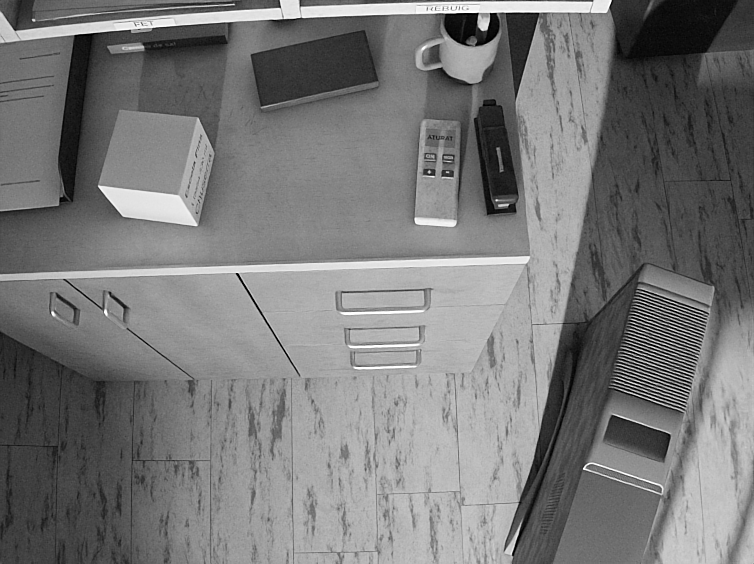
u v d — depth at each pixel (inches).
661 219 79.43
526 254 41.24
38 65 44.52
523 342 75.99
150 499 72.10
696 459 72.39
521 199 42.12
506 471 72.50
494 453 73.00
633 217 79.52
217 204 42.28
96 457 73.26
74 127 42.60
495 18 41.56
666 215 79.55
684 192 80.26
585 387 64.41
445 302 49.06
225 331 54.59
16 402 74.83
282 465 72.95
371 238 41.60
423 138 42.45
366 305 49.18
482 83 44.17
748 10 75.28
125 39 44.46
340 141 43.24
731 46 81.97
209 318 51.15
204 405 74.64
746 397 73.99
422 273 43.31
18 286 43.41
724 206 79.77
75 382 75.38
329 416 74.22
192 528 71.31
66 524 71.39
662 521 70.80
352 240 41.58
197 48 45.15
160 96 44.27
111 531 71.22
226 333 55.16
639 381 55.33
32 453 73.37
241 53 44.98
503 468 72.59
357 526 71.26
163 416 74.37
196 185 40.60
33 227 42.09
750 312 76.45
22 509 71.78
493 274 43.87
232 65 44.76
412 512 71.56
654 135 82.18
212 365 65.79
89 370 67.16
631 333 56.36
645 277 57.57
